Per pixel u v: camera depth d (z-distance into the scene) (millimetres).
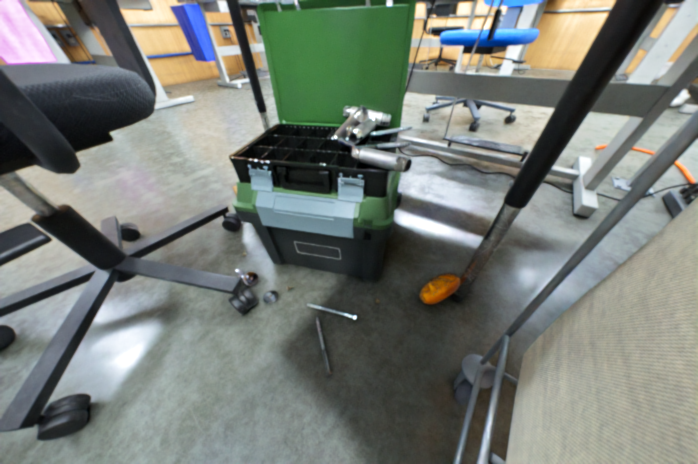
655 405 103
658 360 109
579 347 174
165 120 1754
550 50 2968
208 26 2337
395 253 675
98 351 488
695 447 83
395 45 444
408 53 443
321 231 458
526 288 575
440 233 734
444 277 496
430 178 995
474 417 390
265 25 473
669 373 101
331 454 361
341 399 414
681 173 972
